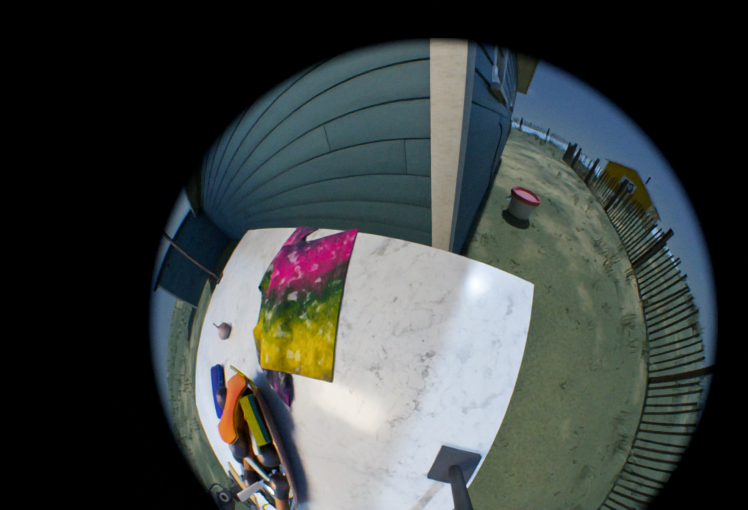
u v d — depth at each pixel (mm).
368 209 545
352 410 191
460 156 265
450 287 245
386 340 222
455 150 243
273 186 388
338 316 232
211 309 247
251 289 258
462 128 181
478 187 836
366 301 239
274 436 135
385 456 172
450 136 207
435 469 157
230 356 200
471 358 214
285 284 237
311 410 186
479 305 237
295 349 209
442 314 233
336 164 326
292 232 309
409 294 242
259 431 109
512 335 223
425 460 171
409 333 225
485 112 236
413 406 196
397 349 218
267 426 147
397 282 248
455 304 237
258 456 92
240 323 228
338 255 264
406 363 213
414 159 300
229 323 228
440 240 597
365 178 392
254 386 159
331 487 141
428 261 260
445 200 410
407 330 226
